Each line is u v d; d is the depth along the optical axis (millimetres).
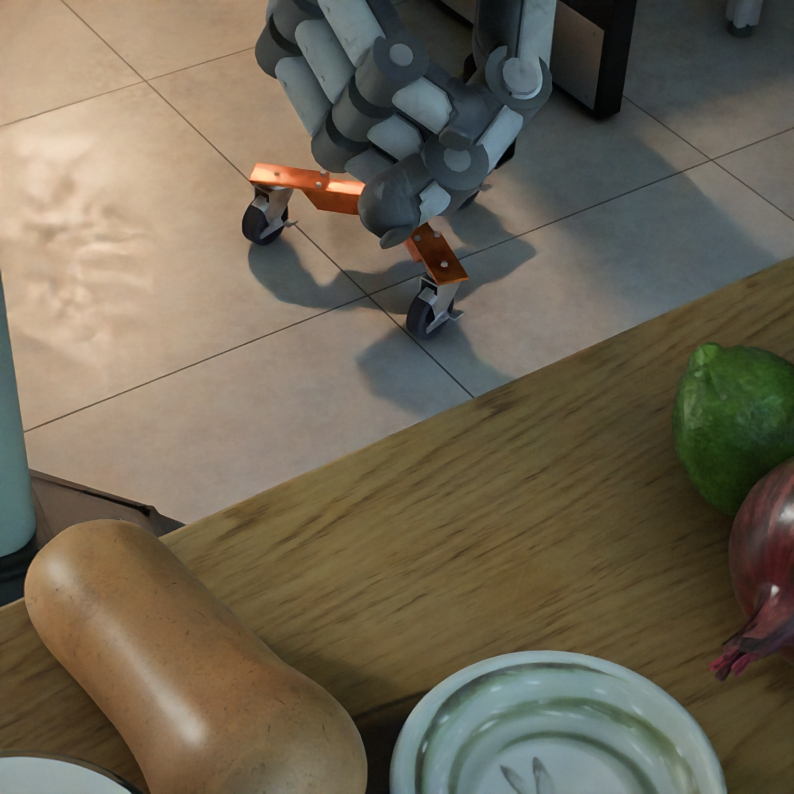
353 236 2268
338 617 550
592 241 2286
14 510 1429
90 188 2322
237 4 2713
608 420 626
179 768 448
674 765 496
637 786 495
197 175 2356
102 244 2230
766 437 554
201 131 2437
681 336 664
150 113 2466
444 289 2074
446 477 600
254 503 586
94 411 1993
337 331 2121
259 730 445
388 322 2139
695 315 674
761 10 2784
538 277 2222
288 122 2465
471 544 577
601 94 2460
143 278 2181
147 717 464
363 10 452
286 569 565
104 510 1525
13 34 2615
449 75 457
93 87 2512
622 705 509
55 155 2377
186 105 2486
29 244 2223
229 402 2015
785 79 2624
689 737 494
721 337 665
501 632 549
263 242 2231
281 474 1931
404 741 486
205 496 1899
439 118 455
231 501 1895
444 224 2298
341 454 1959
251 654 474
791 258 706
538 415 627
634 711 507
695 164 2435
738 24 2689
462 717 505
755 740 521
